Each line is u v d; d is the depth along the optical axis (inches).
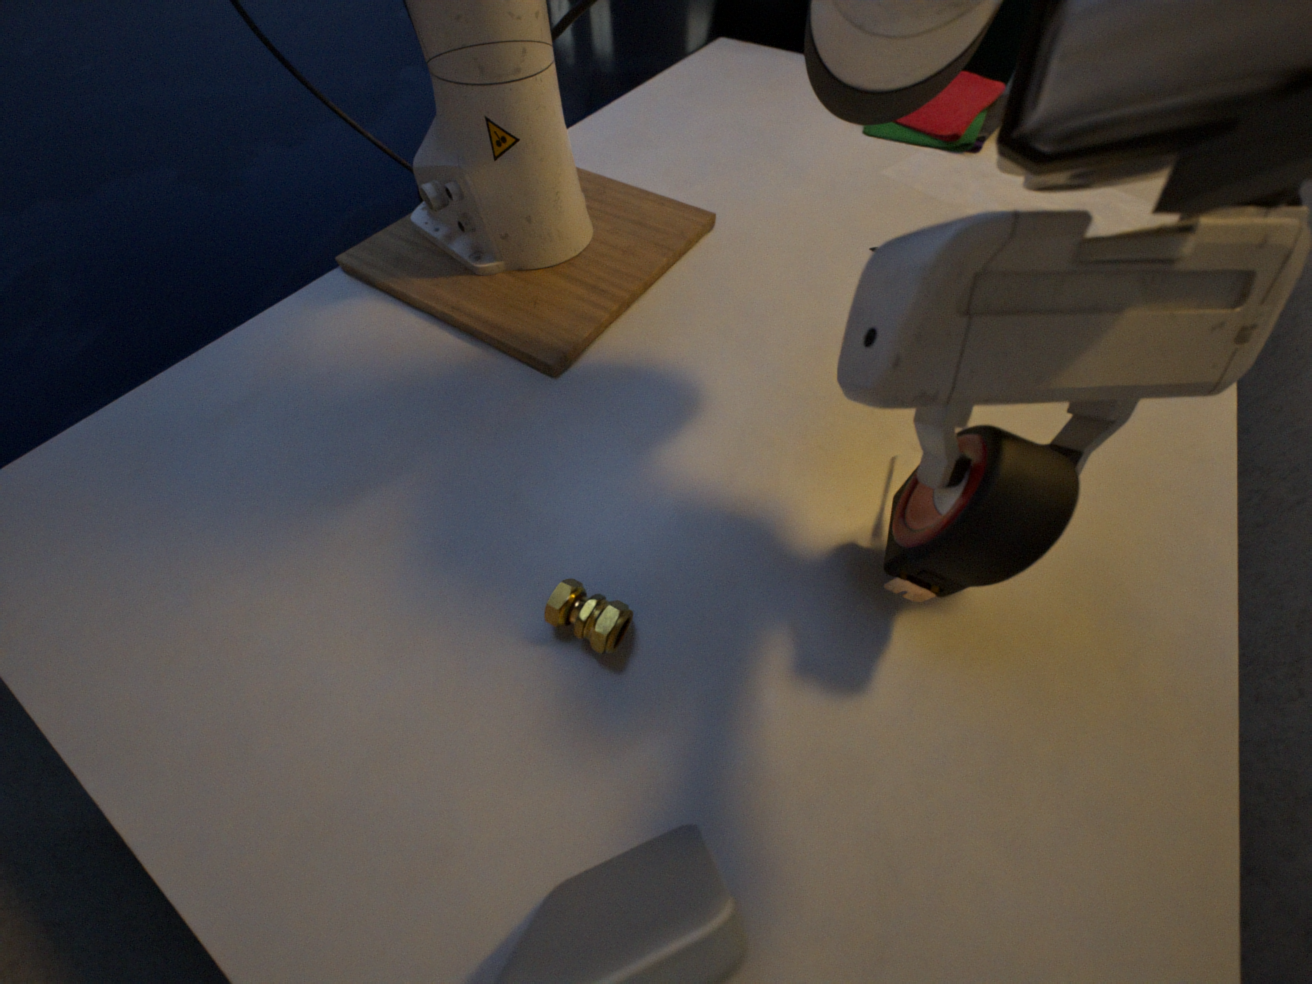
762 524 12.60
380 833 9.07
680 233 18.90
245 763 9.70
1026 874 8.73
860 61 7.97
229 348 16.24
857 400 7.83
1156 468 13.53
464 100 13.38
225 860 8.86
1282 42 4.14
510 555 12.14
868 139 24.48
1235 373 7.78
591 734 9.96
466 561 12.05
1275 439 15.00
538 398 15.00
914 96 8.95
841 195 21.53
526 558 12.09
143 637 11.05
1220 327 7.32
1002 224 5.82
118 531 12.52
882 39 7.20
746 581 11.75
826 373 15.56
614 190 20.69
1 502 13.00
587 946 5.13
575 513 12.79
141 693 10.41
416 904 8.52
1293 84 4.91
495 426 14.39
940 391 7.21
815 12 8.13
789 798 9.36
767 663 10.72
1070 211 5.84
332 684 10.50
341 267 18.37
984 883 8.66
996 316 6.75
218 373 15.61
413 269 17.67
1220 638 10.99
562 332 15.80
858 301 7.54
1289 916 9.19
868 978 8.01
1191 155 5.51
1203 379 7.75
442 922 8.39
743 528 12.54
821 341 16.37
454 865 8.82
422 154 16.35
